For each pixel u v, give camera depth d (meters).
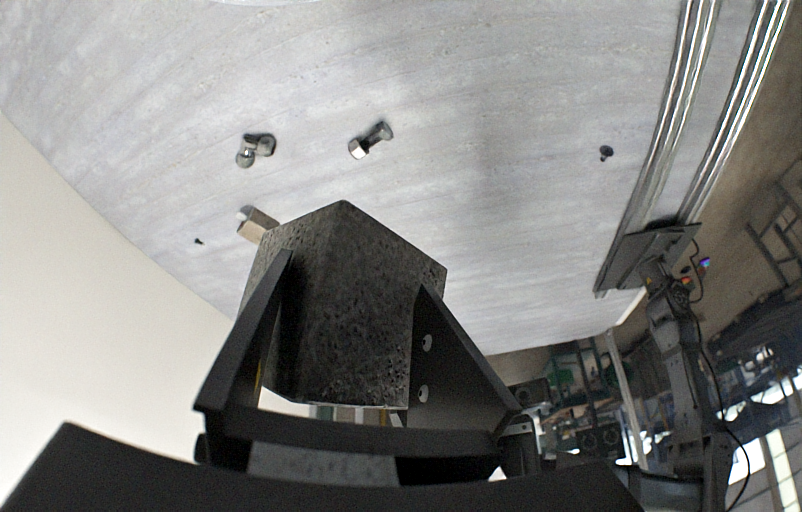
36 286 0.246
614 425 2.591
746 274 2.358
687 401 0.318
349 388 0.098
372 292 0.110
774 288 2.784
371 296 0.109
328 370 0.092
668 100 0.255
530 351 3.640
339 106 0.296
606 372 3.921
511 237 0.488
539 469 0.197
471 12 0.216
